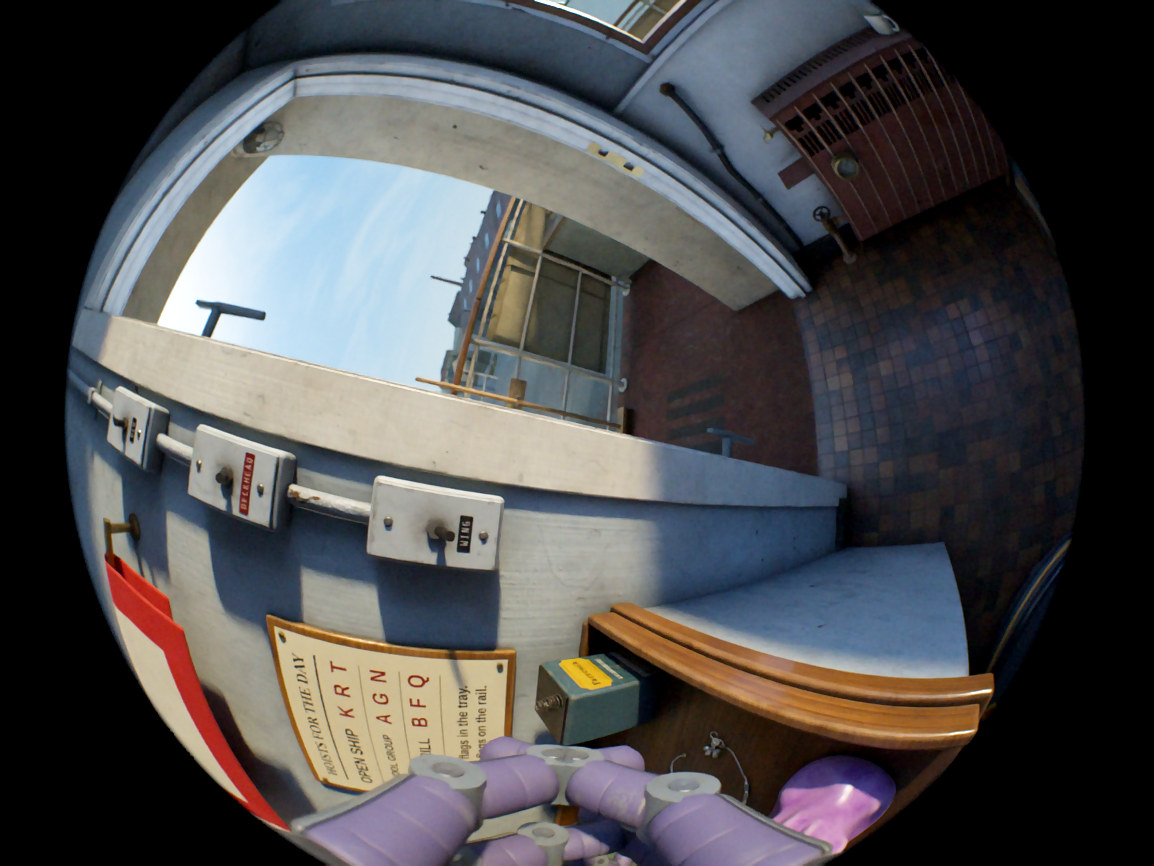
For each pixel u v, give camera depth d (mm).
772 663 149
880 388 698
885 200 451
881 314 695
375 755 144
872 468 689
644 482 368
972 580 243
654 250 1084
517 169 776
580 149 637
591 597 316
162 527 96
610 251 2030
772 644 199
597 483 338
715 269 1119
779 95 358
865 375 756
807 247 897
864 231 603
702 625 272
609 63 438
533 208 2188
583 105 530
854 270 788
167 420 121
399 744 165
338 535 216
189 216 273
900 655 96
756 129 532
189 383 142
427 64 344
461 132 623
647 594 349
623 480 355
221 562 140
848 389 815
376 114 489
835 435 841
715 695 139
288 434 203
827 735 62
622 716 191
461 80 409
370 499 238
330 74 253
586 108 530
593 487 335
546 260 2137
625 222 969
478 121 592
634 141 593
